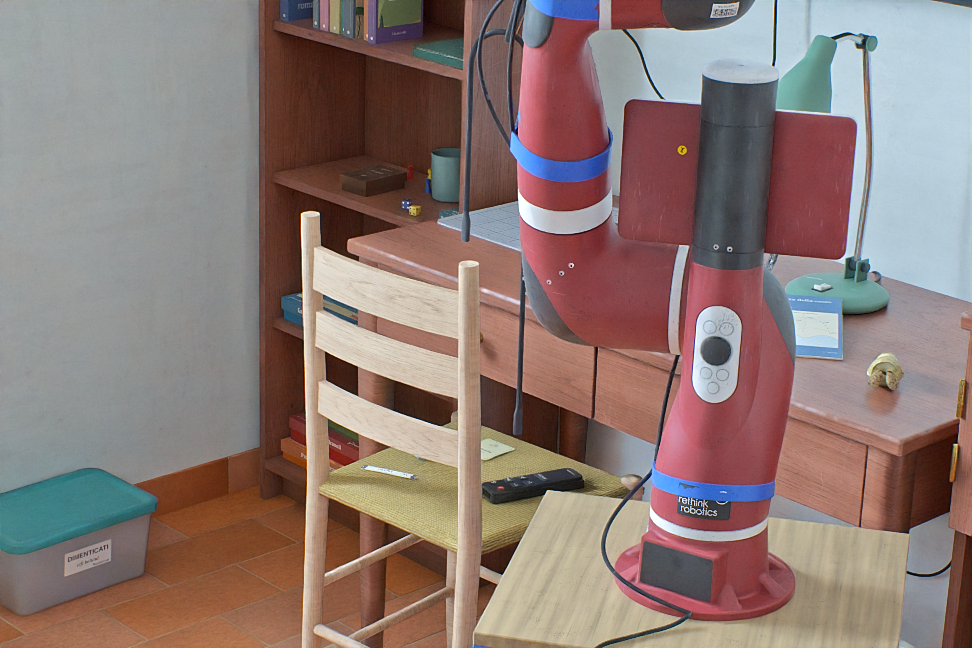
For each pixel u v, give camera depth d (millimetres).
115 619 3797
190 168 4055
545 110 2303
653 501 2446
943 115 3239
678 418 2411
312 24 3974
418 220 3822
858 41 3097
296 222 4171
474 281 2930
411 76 4094
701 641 2349
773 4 3437
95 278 3971
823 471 2826
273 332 4204
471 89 2754
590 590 2459
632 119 2361
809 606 2439
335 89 4151
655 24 2244
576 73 2280
